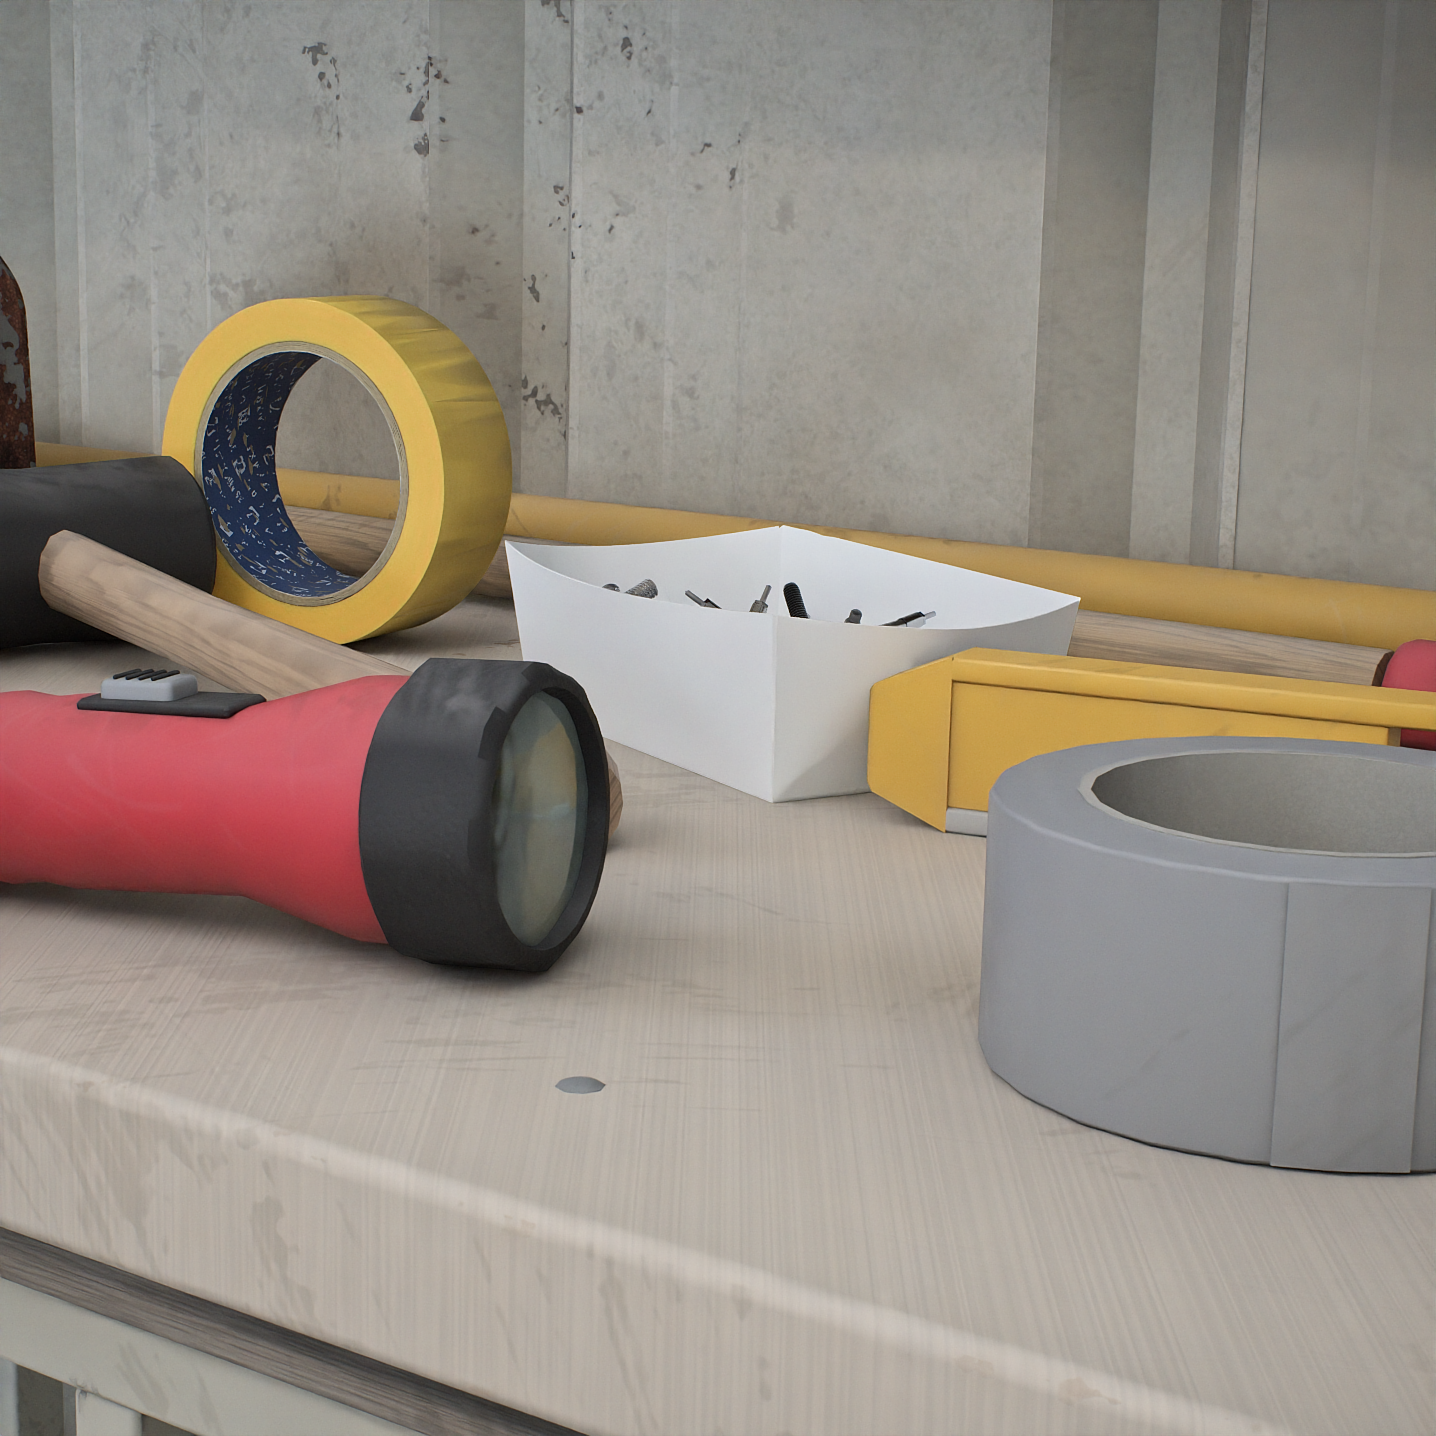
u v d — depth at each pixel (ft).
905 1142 1.478
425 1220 1.411
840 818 2.200
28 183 4.603
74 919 1.863
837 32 3.575
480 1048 1.616
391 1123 1.488
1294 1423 1.158
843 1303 1.273
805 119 3.622
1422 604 2.785
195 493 2.841
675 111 3.740
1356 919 1.415
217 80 4.218
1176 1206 1.397
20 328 3.390
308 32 4.119
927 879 2.020
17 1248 1.763
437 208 4.017
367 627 2.841
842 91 3.584
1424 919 1.415
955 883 2.011
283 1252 1.476
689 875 2.015
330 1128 1.478
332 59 4.097
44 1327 1.807
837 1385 1.274
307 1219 1.462
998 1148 1.473
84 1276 1.729
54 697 1.863
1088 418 3.510
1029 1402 1.213
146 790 1.777
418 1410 1.575
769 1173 1.428
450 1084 1.552
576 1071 1.580
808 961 1.807
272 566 2.940
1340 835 1.718
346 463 4.181
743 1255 1.321
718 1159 1.446
